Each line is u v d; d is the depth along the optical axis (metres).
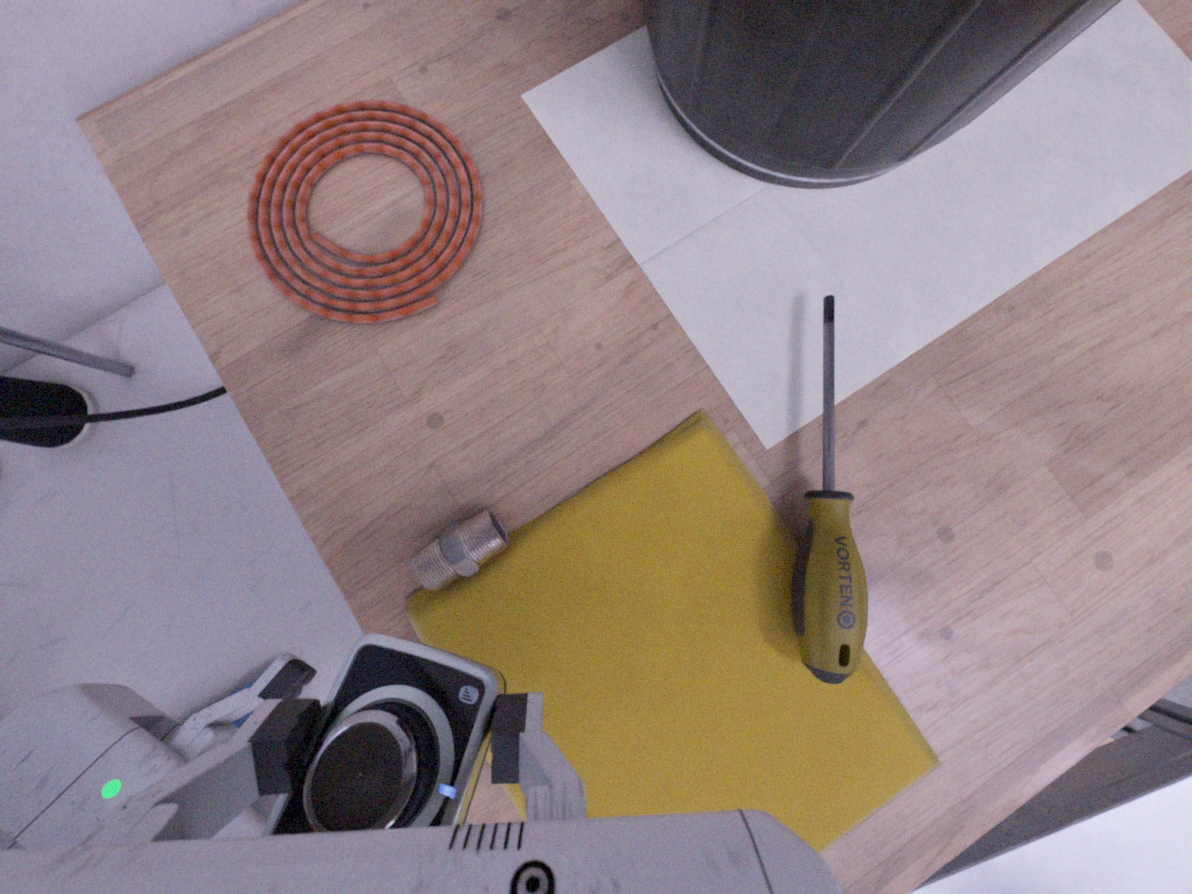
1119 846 0.331
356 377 0.277
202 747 0.181
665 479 0.269
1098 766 0.372
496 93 0.302
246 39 0.305
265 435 0.272
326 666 0.389
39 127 0.300
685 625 0.259
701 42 0.225
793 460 0.273
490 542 0.241
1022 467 0.274
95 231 0.371
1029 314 0.286
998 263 0.290
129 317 0.425
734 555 0.263
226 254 0.286
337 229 0.289
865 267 0.288
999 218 0.293
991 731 0.255
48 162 0.317
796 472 0.272
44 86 0.285
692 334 0.282
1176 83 0.307
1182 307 0.288
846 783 0.249
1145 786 0.341
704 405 0.277
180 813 0.102
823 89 0.212
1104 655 0.261
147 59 0.301
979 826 0.249
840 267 0.288
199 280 0.284
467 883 0.079
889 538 0.268
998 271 0.289
